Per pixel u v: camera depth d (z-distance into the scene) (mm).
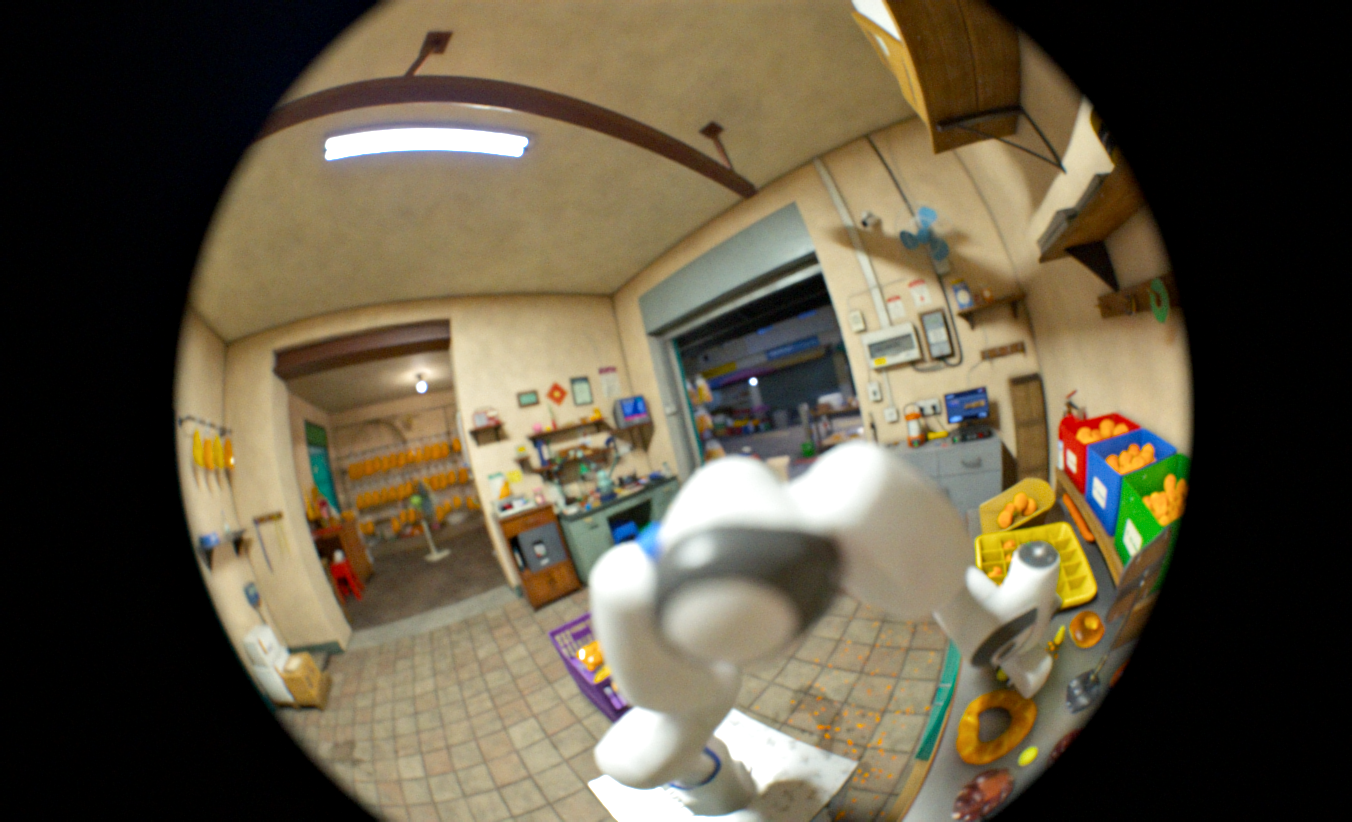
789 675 1135
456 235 1663
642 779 173
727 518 165
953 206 1186
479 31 341
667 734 232
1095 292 290
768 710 944
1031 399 1036
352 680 701
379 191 879
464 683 1165
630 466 3622
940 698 469
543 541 2366
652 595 148
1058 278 533
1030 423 1038
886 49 364
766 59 846
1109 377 303
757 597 129
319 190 510
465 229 1651
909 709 628
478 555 3741
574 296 3432
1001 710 126
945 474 1350
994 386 1277
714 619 128
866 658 1048
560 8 390
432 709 831
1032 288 845
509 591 2581
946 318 1434
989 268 1142
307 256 807
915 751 405
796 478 4497
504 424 2578
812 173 1805
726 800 232
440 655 1409
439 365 4090
